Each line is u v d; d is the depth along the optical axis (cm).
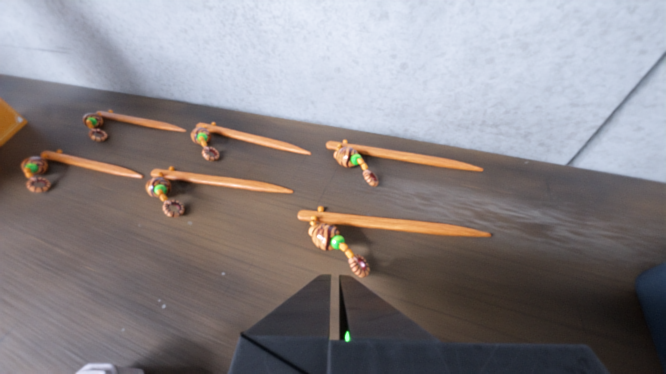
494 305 16.5
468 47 19.9
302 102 29.5
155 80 35.1
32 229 23.0
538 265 18.0
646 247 18.2
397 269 18.5
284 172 25.4
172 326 17.0
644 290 15.2
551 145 23.5
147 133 31.3
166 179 23.9
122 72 36.2
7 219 24.0
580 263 17.8
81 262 20.6
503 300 16.7
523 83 20.5
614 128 20.6
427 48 21.0
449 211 21.3
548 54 18.5
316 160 26.2
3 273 20.4
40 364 16.0
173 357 15.9
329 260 19.3
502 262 18.3
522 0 16.8
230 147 28.5
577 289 16.8
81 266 20.3
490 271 17.9
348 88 26.2
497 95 21.8
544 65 19.1
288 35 24.1
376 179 23.4
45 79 44.7
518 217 20.5
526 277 17.5
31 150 30.8
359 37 22.1
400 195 22.7
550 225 19.8
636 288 15.9
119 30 30.5
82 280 19.6
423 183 23.4
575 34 17.2
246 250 20.3
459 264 18.4
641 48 16.5
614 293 16.4
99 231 22.4
